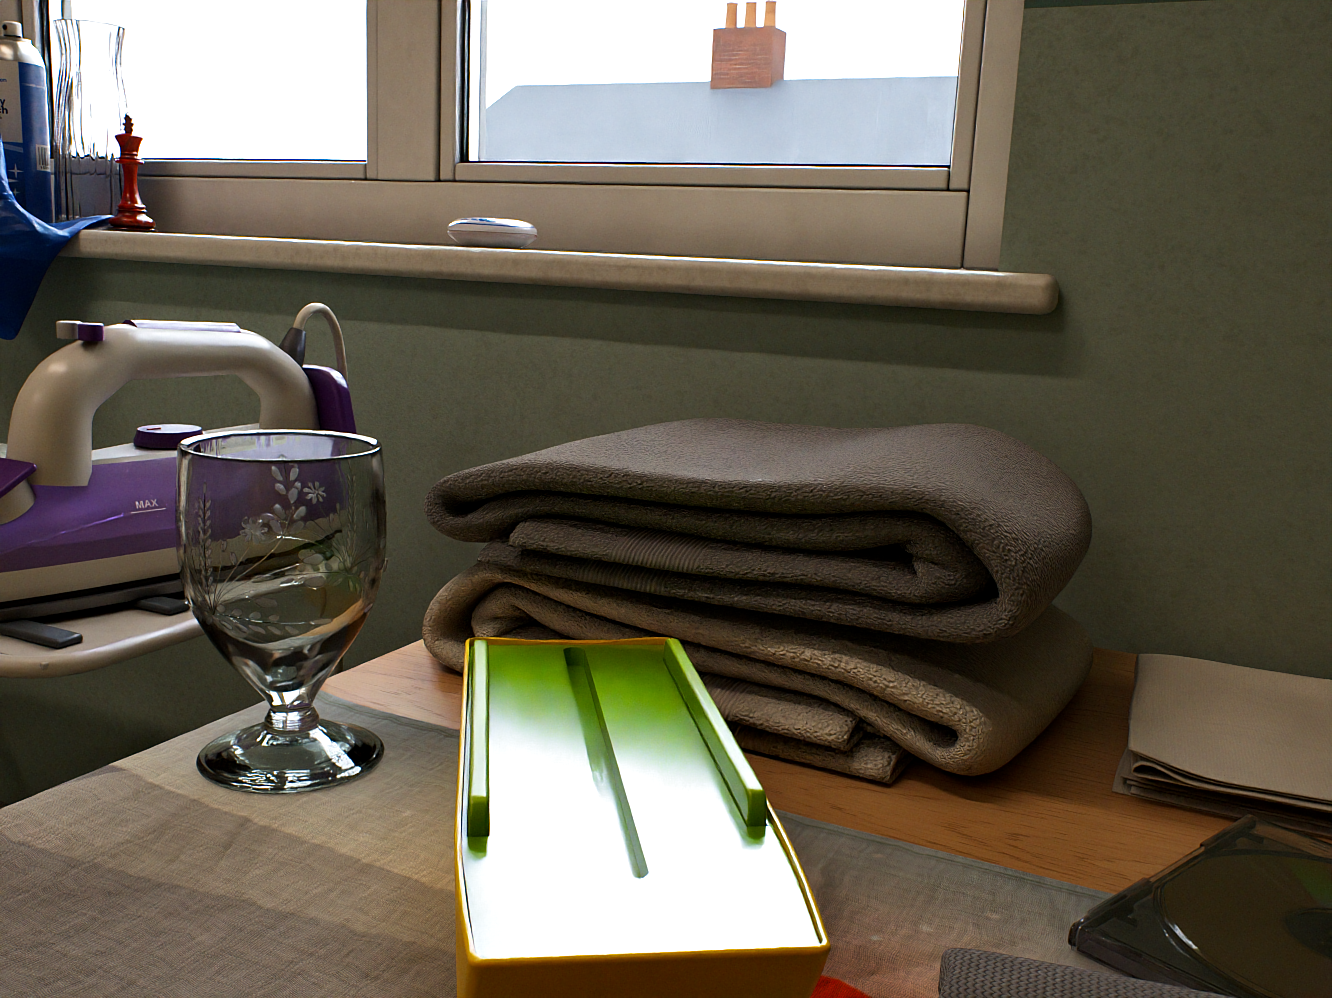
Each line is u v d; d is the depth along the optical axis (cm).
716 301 87.5
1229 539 75.0
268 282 105.6
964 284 77.1
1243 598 75.1
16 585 63.6
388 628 105.8
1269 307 72.0
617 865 35.6
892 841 49.6
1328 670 73.7
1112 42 73.5
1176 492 75.9
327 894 43.6
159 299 111.6
